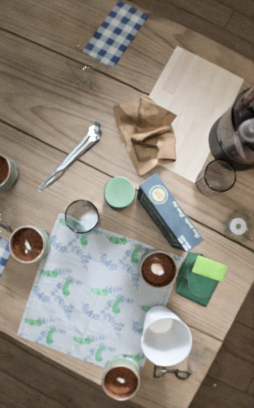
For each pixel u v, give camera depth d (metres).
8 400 1.369
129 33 0.749
